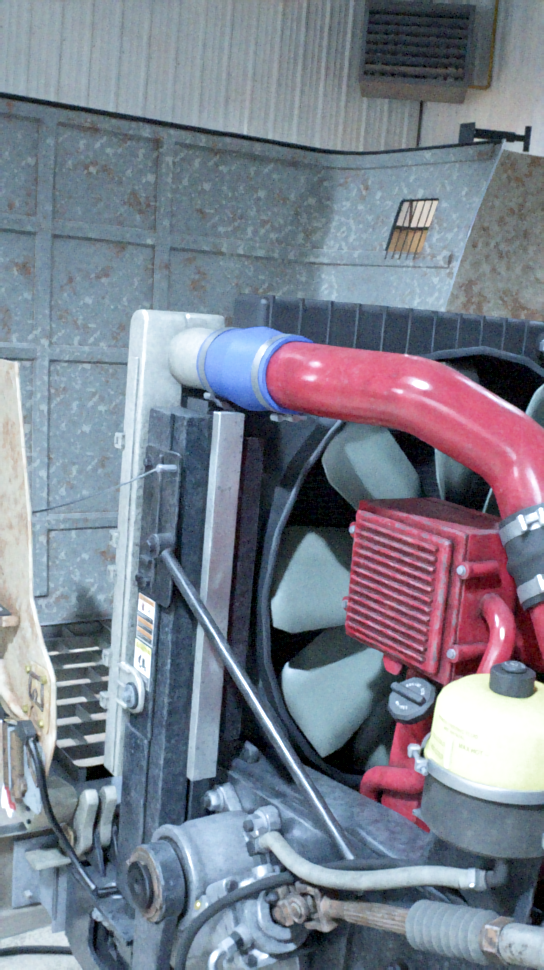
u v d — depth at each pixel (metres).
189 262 3.406
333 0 8.348
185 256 3.396
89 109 3.151
